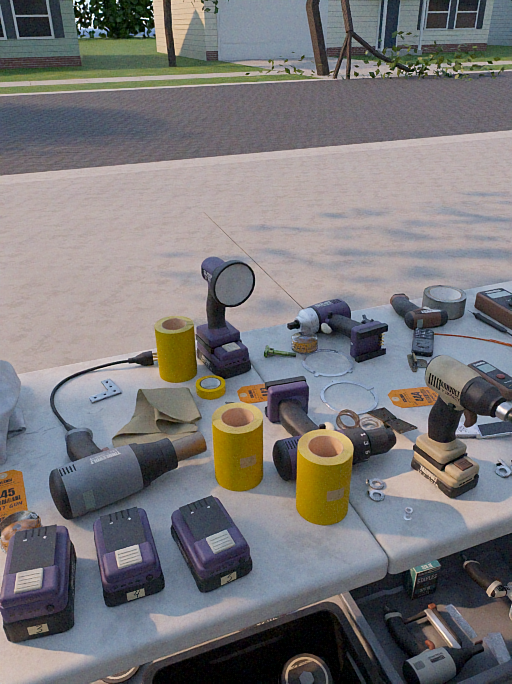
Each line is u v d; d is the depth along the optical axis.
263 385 1.152
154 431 1.020
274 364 1.224
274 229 4.328
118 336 2.880
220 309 1.162
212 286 1.058
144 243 4.089
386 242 4.046
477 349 1.269
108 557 0.714
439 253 3.844
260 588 0.741
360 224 4.409
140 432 1.012
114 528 0.759
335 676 1.365
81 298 3.284
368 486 0.901
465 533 0.822
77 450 0.922
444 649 1.363
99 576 0.760
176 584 0.748
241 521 0.841
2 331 2.943
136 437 1.006
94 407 1.095
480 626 1.478
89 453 0.907
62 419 1.044
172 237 4.196
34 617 0.667
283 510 0.859
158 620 0.703
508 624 1.482
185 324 1.157
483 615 1.505
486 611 1.515
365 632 1.313
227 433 0.841
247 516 0.849
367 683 1.229
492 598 1.549
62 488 0.810
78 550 0.798
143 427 1.025
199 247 4.003
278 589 0.740
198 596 0.732
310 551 0.792
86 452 0.910
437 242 4.033
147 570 0.710
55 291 3.374
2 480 0.921
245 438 0.845
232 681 1.321
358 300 3.215
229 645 1.285
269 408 1.028
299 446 0.811
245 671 1.325
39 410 1.089
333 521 0.831
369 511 0.855
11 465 0.954
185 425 1.022
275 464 0.909
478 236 4.133
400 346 1.285
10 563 0.703
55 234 4.288
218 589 0.741
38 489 0.904
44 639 0.683
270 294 3.300
